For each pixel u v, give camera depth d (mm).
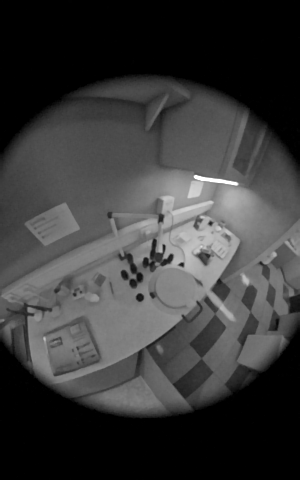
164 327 388
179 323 1016
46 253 342
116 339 341
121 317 419
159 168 401
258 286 1206
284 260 1183
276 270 1371
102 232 489
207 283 541
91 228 432
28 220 215
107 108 126
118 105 129
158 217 387
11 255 211
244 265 880
